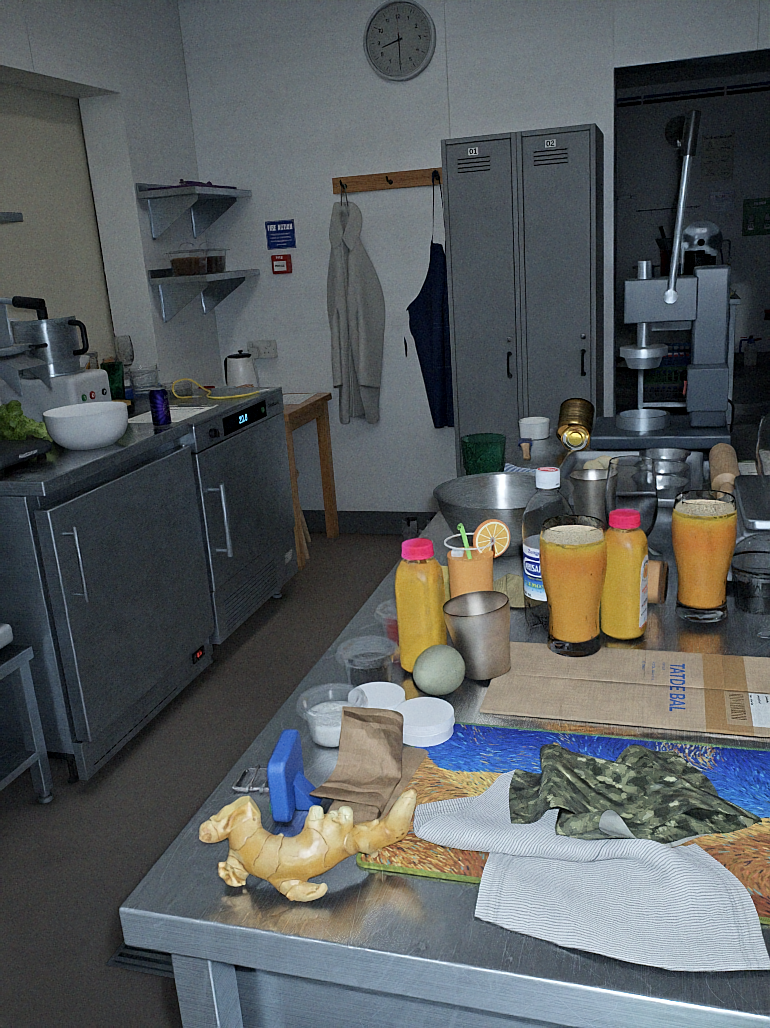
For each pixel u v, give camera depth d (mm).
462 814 837
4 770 2402
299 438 4658
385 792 871
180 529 2955
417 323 4283
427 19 3900
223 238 4458
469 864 788
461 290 3749
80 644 2459
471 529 1500
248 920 746
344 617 3656
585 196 3506
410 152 4083
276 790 853
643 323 2179
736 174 8757
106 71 3674
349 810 775
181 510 2959
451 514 1515
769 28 3554
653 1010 644
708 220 8939
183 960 795
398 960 699
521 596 1343
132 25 3843
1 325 2423
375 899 759
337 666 1186
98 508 2525
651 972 664
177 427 2925
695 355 2144
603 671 1110
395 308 4313
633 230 9169
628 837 759
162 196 3875
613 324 4047
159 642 2845
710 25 3607
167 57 4113
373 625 1305
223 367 4664
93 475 2603
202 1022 811
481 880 753
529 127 3909
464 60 3906
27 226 3575
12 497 2338
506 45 3841
